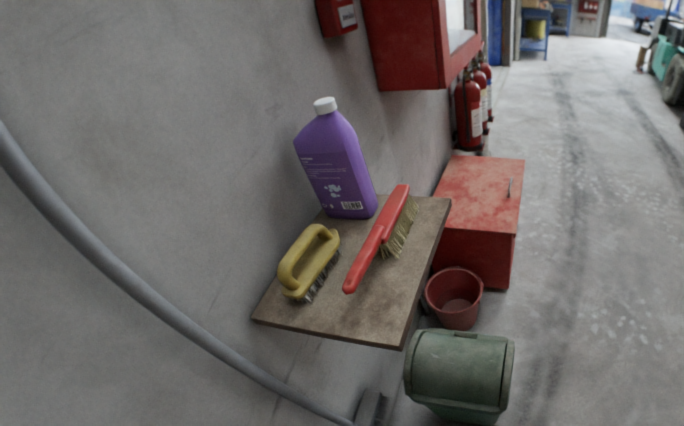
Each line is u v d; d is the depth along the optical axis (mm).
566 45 5534
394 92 888
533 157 2436
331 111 435
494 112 3031
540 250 1782
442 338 917
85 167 175
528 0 3815
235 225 414
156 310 259
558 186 2182
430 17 618
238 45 330
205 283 368
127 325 247
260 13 344
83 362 188
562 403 1243
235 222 413
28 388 120
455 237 1302
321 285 506
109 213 213
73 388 172
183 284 329
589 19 5982
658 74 3791
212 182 356
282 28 401
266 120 433
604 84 3817
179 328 292
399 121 968
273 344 529
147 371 273
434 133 1350
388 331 453
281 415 551
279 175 495
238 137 385
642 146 2643
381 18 622
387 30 647
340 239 576
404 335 458
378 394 900
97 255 183
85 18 115
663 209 2050
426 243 566
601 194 2134
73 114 145
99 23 133
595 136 2721
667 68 3387
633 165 2411
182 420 322
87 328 195
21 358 117
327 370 727
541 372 1330
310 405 580
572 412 1218
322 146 469
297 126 513
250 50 355
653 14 6984
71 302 176
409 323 476
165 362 301
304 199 579
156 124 248
